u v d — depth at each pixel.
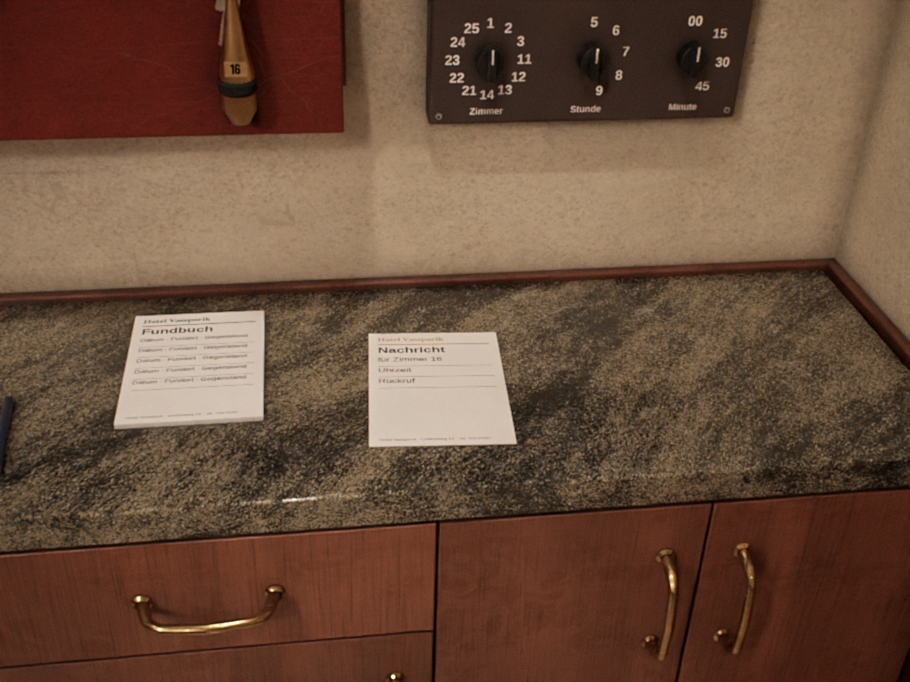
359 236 1.324
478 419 1.126
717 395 1.178
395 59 1.212
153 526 1.007
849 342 1.277
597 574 1.123
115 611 1.057
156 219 1.275
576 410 1.147
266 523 1.024
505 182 1.313
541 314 1.310
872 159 1.332
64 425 1.098
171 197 1.263
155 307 1.296
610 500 1.070
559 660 1.187
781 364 1.233
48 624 1.054
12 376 1.168
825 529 1.135
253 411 1.118
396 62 1.214
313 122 1.081
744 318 1.316
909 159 1.251
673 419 1.138
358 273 1.352
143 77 1.034
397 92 1.233
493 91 1.211
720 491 1.084
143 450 1.068
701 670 1.231
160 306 1.299
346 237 1.322
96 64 1.021
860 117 1.332
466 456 1.076
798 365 1.233
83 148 1.217
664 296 1.356
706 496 1.085
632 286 1.374
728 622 1.193
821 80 1.298
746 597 1.115
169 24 1.011
